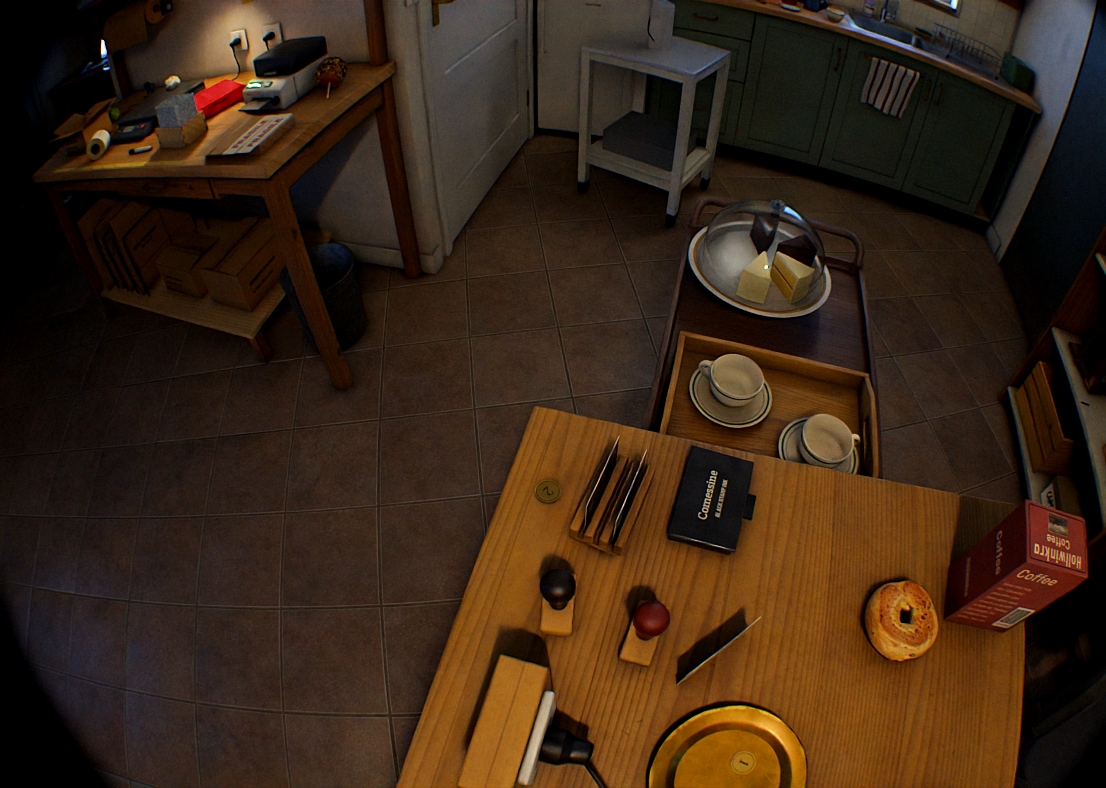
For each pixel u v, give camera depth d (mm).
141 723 1026
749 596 547
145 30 1301
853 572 560
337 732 1154
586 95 2199
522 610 534
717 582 558
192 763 996
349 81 1456
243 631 1292
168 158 1231
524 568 563
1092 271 1347
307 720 1161
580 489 623
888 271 2362
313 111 1327
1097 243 1272
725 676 493
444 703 468
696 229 1268
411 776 416
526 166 2746
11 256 2161
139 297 1903
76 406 1716
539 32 2499
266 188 1237
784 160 2811
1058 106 1797
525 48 2511
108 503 1472
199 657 1213
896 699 463
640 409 1840
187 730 1059
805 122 2562
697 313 1130
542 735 385
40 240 2551
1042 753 684
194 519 1491
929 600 506
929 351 2059
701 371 976
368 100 1532
